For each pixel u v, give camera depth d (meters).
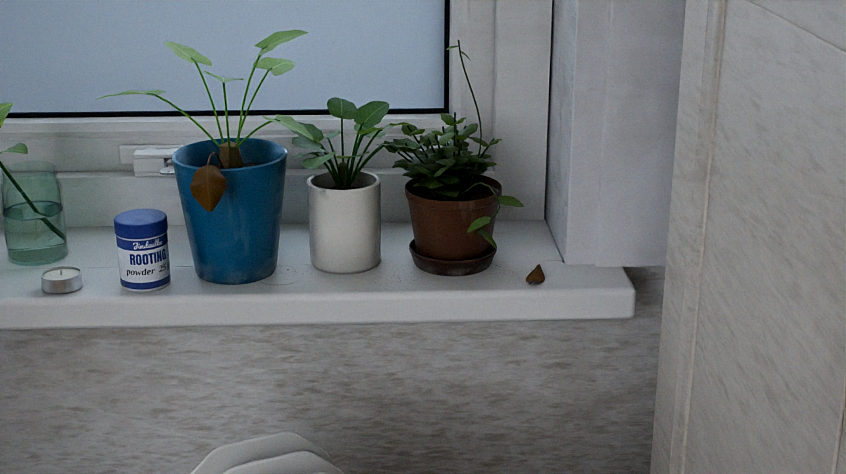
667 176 1.179
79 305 1.133
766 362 0.811
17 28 1.289
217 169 1.093
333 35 1.307
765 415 0.814
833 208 0.689
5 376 1.242
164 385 1.254
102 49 1.301
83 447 1.275
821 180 0.706
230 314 1.143
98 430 1.269
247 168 1.111
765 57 0.803
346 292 1.147
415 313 1.152
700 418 0.978
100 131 1.311
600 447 1.305
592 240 1.207
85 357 1.239
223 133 1.318
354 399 1.270
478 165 1.204
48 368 1.241
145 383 1.252
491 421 1.287
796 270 0.750
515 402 1.281
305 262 1.220
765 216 0.808
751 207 0.838
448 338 1.251
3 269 1.201
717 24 0.908
